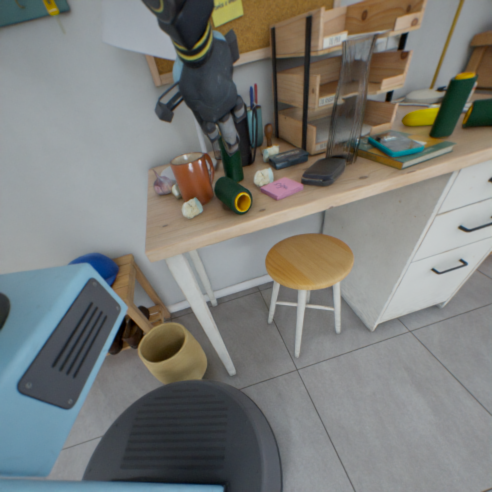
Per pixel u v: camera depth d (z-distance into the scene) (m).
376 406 0.886
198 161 0.480
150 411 0.704
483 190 0.609
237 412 0.660
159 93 0.701
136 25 0.438
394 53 0.560
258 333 1.198
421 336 1.039
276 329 1.195
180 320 1.349
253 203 0.514
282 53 0.615
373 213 0.832
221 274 1.299
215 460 0.592
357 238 0.967
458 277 0.928
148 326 0.991
